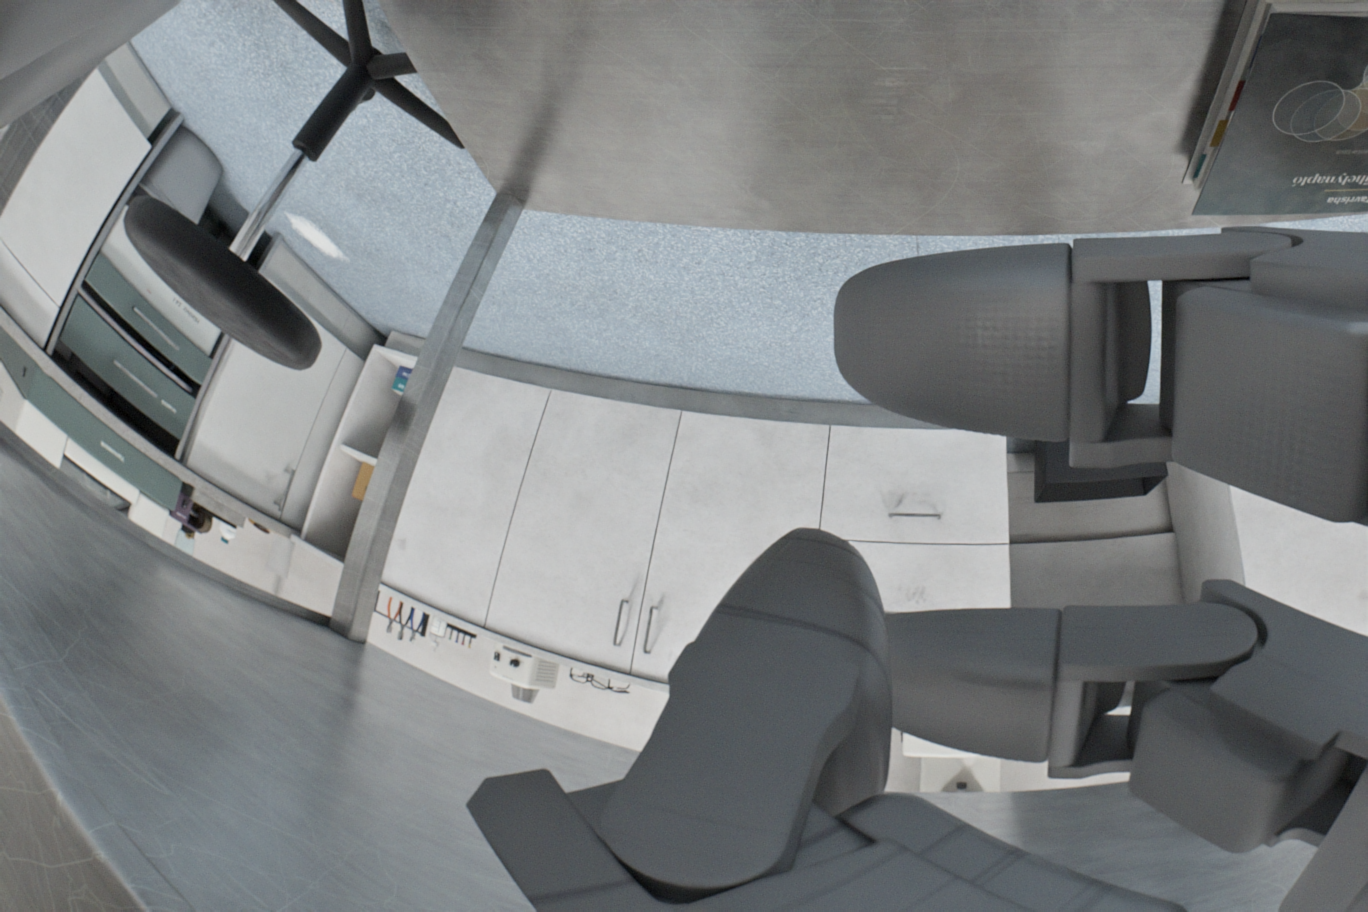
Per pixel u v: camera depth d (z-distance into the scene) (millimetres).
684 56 701
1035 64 691
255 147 1263
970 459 1646
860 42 680
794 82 718
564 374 1873
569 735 372
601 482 1553
